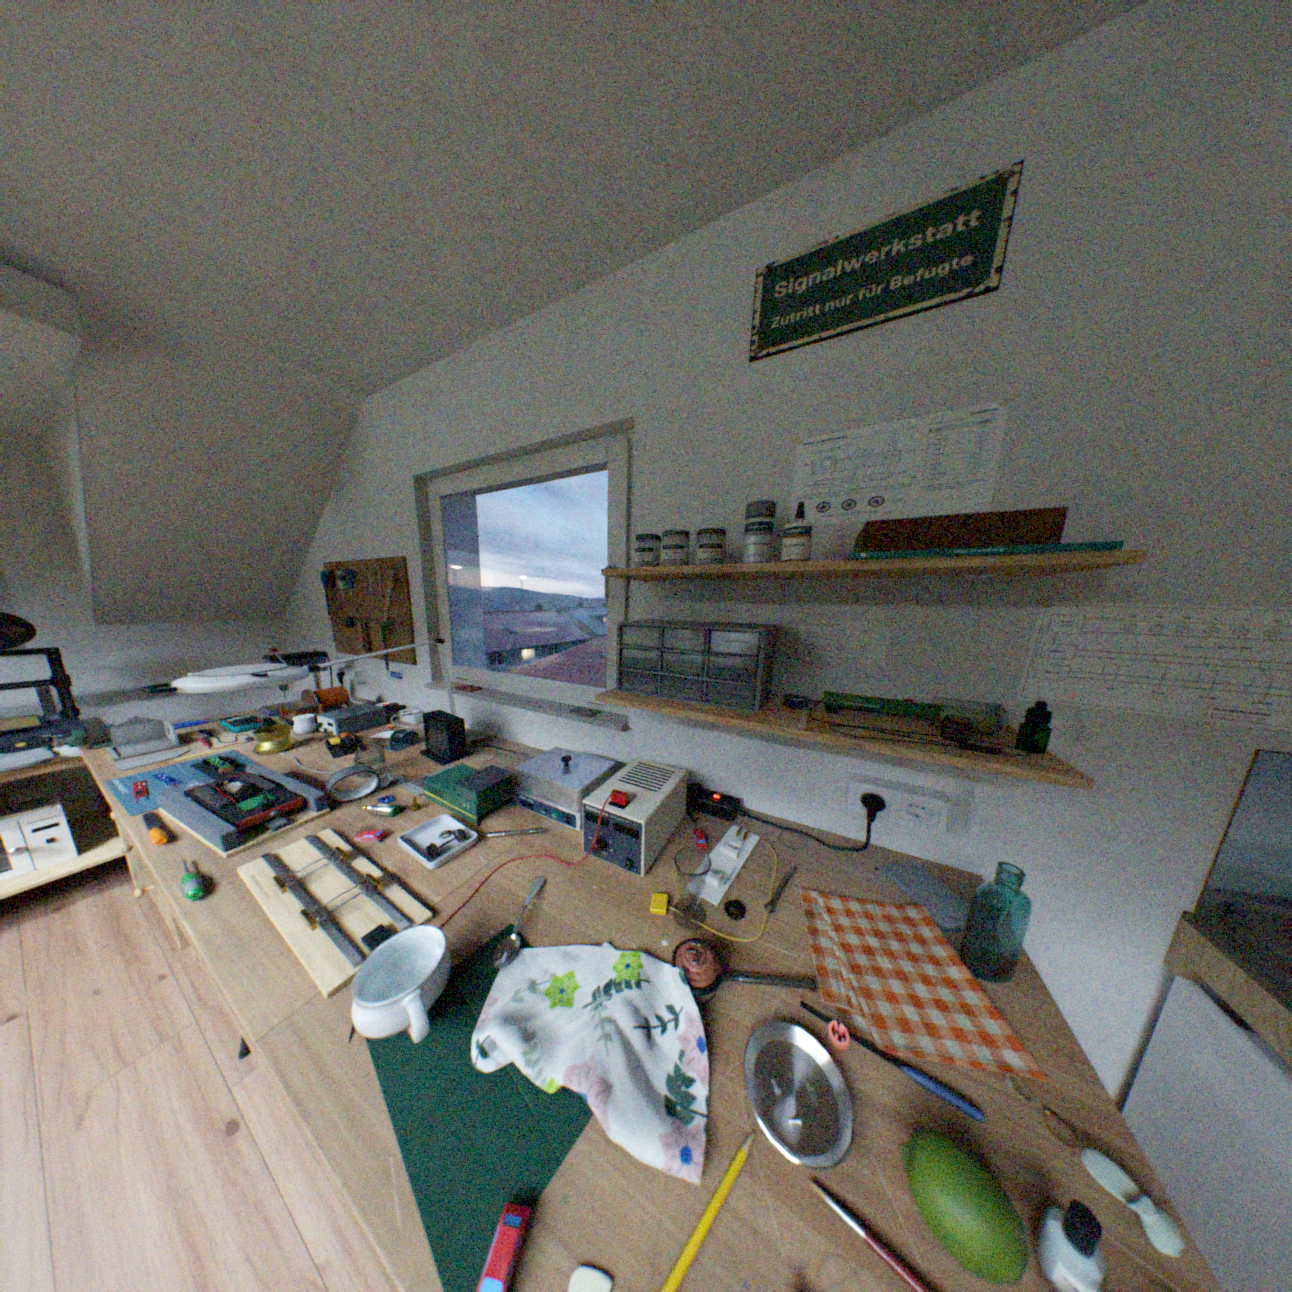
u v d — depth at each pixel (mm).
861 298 556
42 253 723
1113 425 461
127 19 428
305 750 1037
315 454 1297
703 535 653
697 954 410
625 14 417
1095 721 510
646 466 777
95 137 539
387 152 551
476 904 524
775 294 609
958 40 432
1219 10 382
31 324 729
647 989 404
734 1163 283
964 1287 236
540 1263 241
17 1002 881
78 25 433
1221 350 414
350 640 1535
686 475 738
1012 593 531
